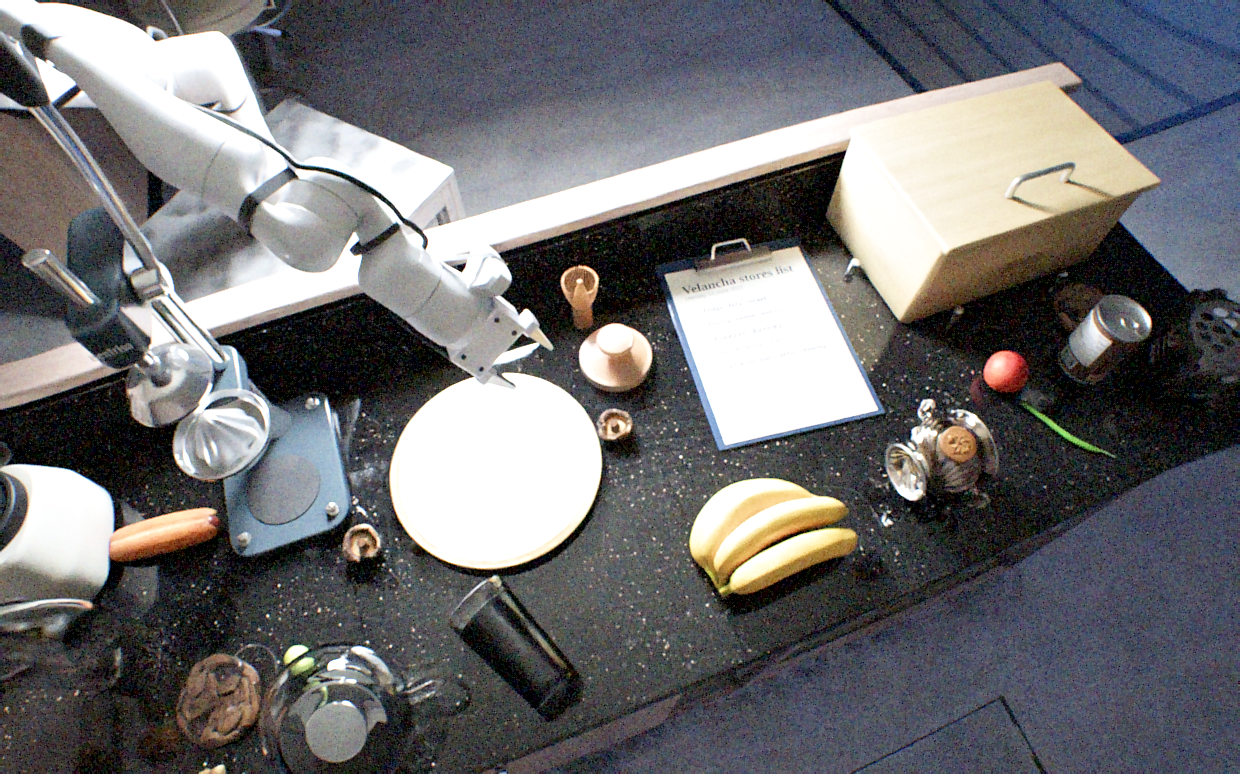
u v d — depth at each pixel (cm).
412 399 94.7
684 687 76.4
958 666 160.1
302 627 80.3
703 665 77.4
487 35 279.9
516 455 89.4
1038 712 154.0
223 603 81.7
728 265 103.3
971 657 160.9
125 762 73.1
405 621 80.4
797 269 103.5
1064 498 85.6
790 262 104.2
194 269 112.3
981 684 157.8
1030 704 154.9
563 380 95.7
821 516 77.6
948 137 93.0
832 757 151.7
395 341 99.4
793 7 286.2
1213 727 152.7
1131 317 86.2
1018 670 158.8
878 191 93.4
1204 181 234.4
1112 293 101.1
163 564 84.1
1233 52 263.9
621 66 268.0
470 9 289.6
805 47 272.3
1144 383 93.4
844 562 82.6
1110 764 148.6
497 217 93.3
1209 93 254.8
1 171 164.7
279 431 89.9
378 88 265.4
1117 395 92.6
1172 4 281.0
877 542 83.7
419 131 252.5
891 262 95.9
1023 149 92.0
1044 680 157.4
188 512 84.4
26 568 72.9
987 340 97.3
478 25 283.6
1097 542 173.1
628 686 76.5
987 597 167.6
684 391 94.4
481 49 275.4
